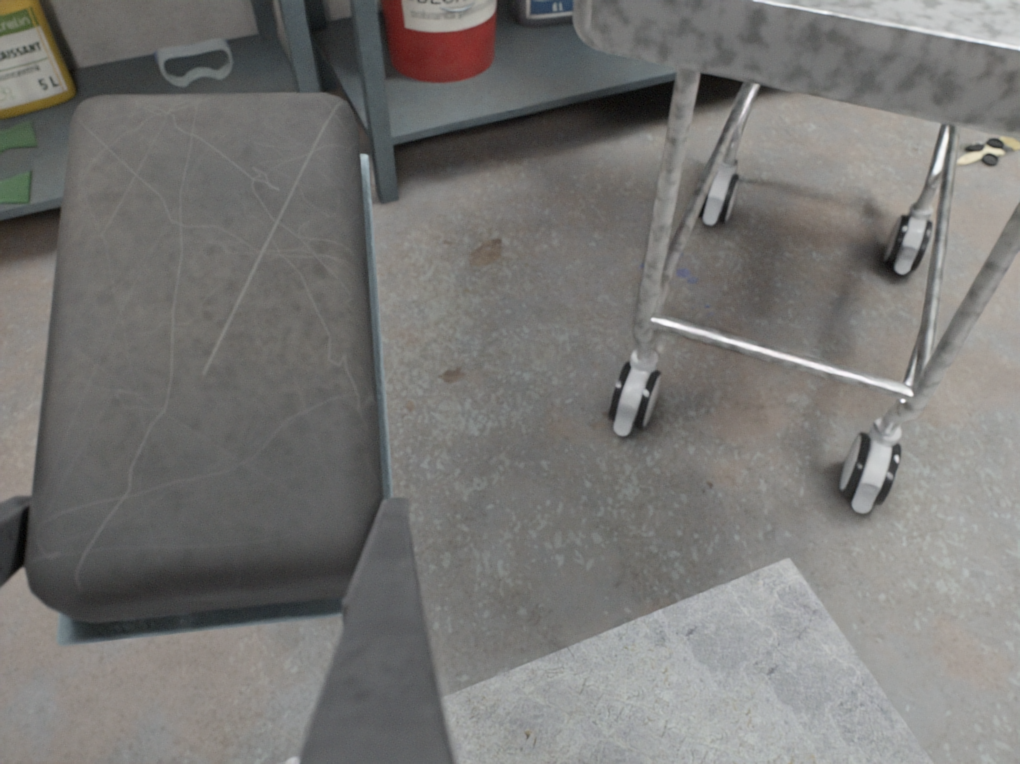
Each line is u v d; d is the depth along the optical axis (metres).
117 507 0.148
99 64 1.889
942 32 0.737
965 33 0.900
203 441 0.155
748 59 0.818
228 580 0.148
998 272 0.942
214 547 0.147
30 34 1.660
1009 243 0.913
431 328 1.579
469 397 1.470
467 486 1.349
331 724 0.082
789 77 0.815
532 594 1.227
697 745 0.330
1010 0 0.952
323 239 0.176
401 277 1.670
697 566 1.259
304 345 0.165
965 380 1.505
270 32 1.957
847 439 1.416
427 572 1.249
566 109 2.075
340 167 0.185
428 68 1.822
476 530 1.296
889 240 1.676
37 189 1.587
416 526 1.300
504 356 1.534
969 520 1.315
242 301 0.167
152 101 0.185
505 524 1.303
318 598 0.165
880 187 1.878
